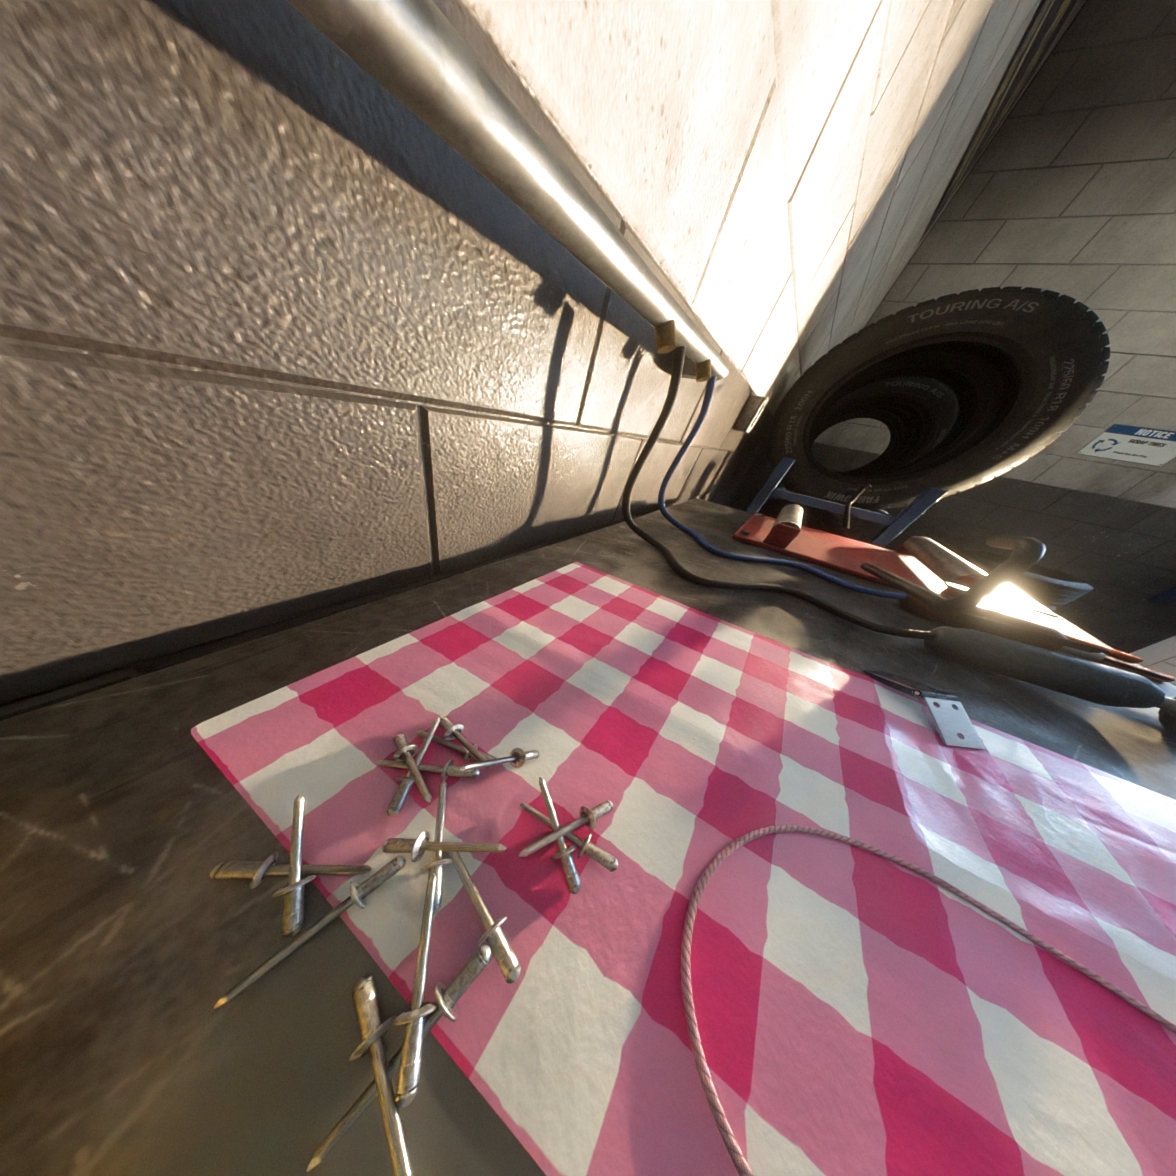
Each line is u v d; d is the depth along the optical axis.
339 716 0.149
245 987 0.079
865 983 0.102
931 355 0.977
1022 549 0.225
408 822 0.118
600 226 0.174
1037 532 2.126
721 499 1.638
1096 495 1.931
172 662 0.198
